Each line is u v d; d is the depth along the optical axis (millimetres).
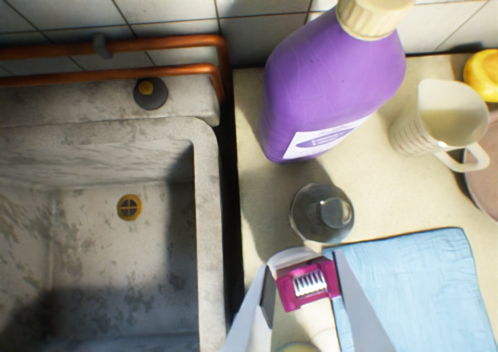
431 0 326
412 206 382
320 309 363
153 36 358
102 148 449
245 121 406
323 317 362
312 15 338
